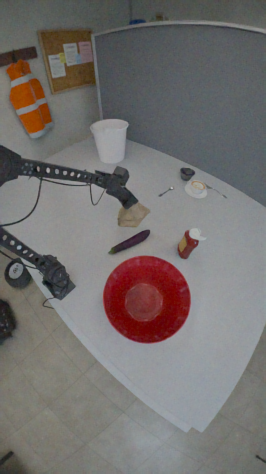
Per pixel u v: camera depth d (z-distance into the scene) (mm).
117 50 749
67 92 1206
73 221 812
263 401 715
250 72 440
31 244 737
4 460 387
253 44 330
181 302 485
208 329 510
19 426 668
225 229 762
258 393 769
